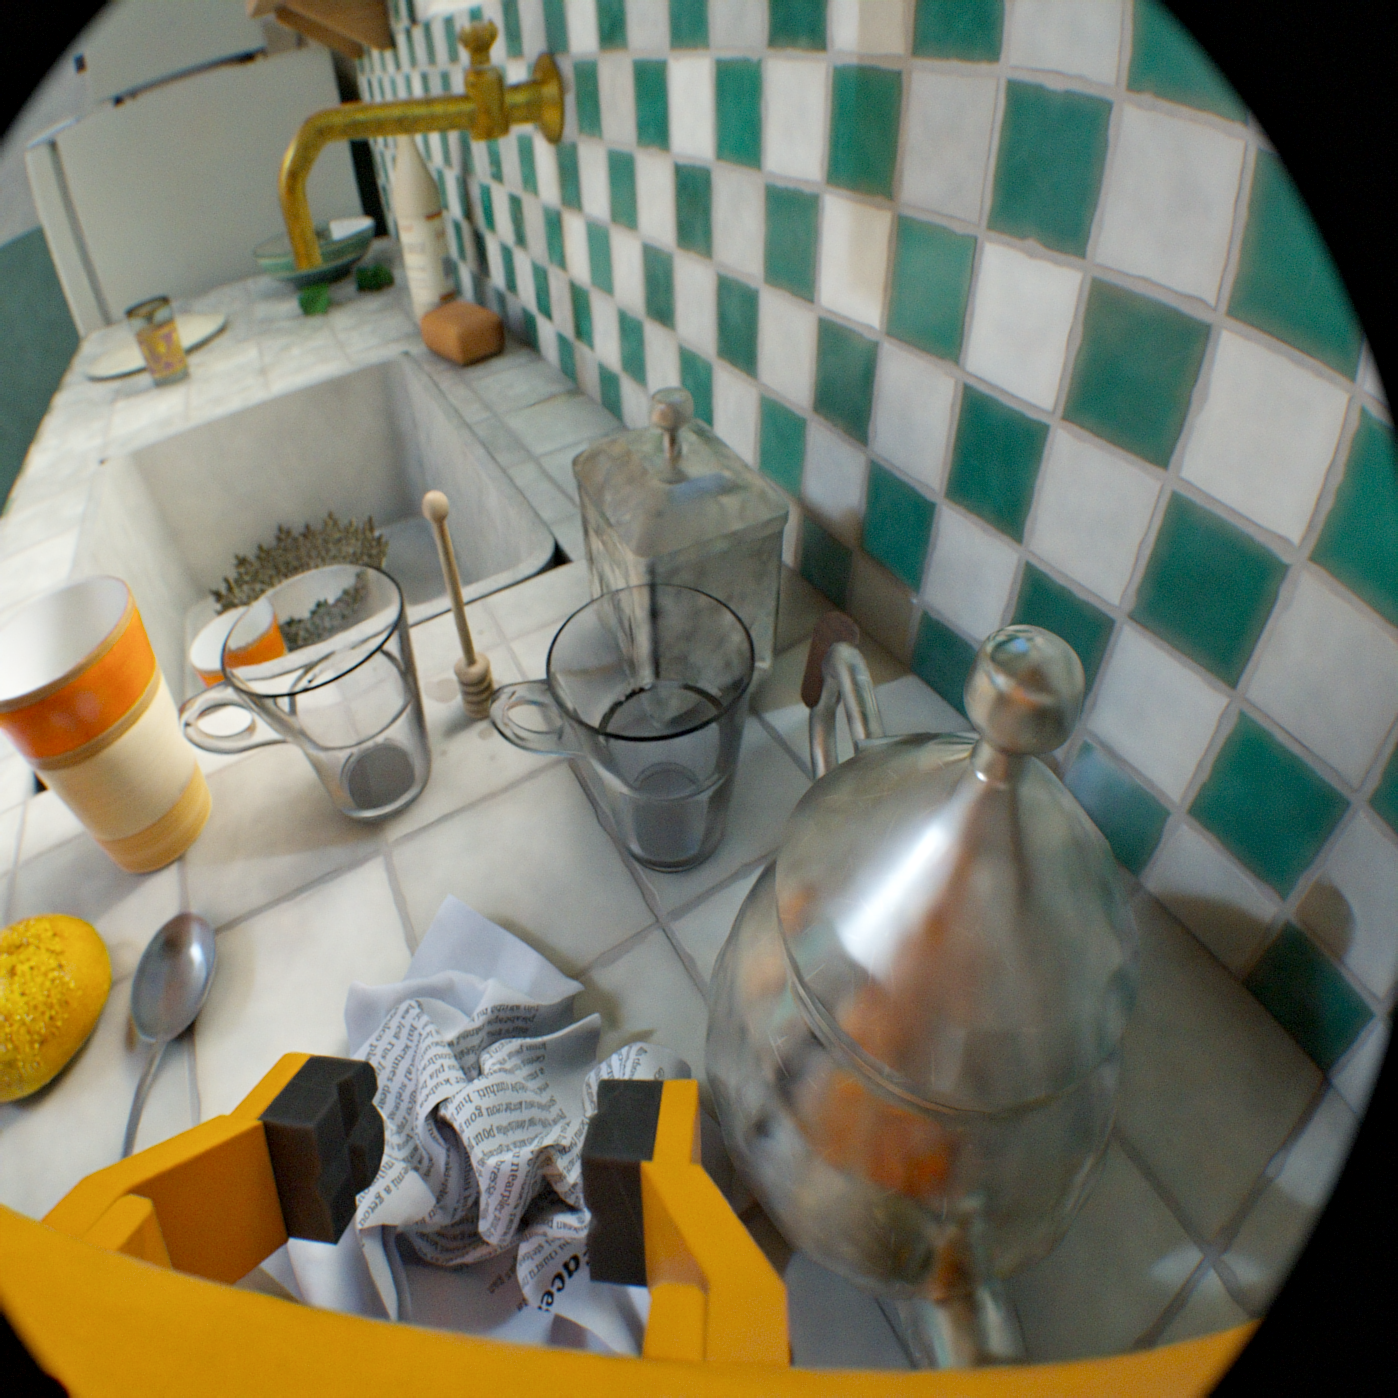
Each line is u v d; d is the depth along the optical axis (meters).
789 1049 0.167
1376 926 0.194
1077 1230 0.209
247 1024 0.280
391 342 0.850
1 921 0.320
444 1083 0.210
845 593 0.418
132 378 0.901
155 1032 0.270
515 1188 0.185
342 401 0.802
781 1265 0.214
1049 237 0.238
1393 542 0.163
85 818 0.305
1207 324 0.199
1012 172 0.241
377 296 1.010
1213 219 0.185
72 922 0.289
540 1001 0.254
